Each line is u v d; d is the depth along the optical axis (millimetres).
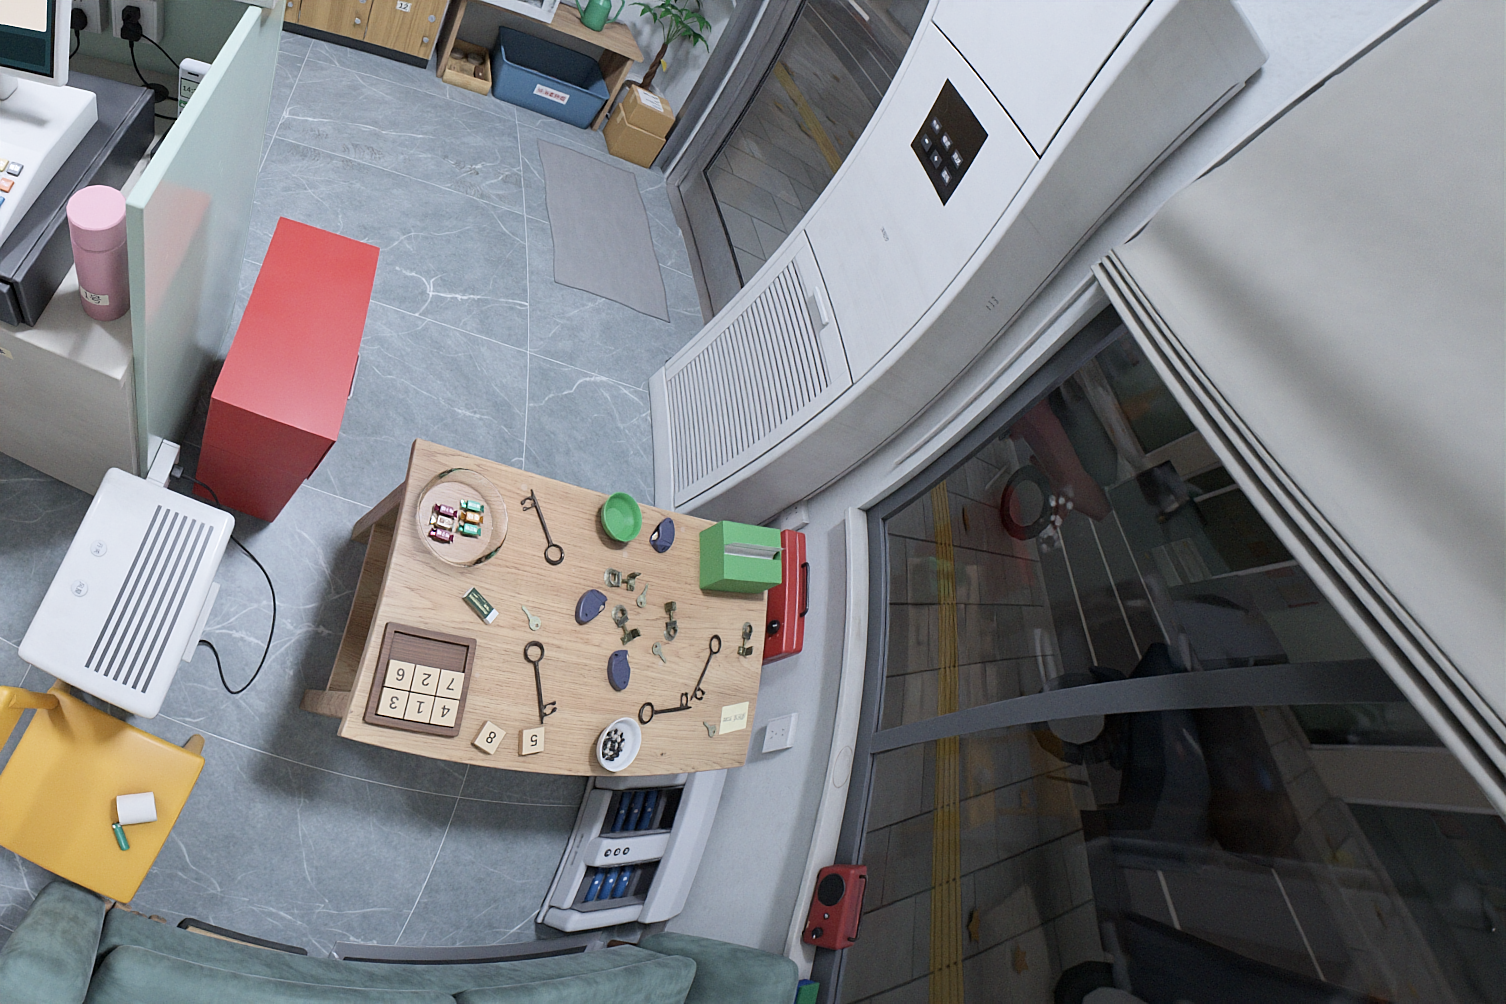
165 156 529
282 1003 342
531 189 1953
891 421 514
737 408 956
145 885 720
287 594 1132
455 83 2371
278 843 773
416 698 629
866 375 540
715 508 950
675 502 1068
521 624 691
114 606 674
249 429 903
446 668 662
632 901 392
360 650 911
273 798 842
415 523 820
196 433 1394
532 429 1350
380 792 826
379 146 2096
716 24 1689
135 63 1017
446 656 674
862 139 640
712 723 476
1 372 873
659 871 409
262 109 970
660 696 551
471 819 745
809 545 699
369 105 2264
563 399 1399
